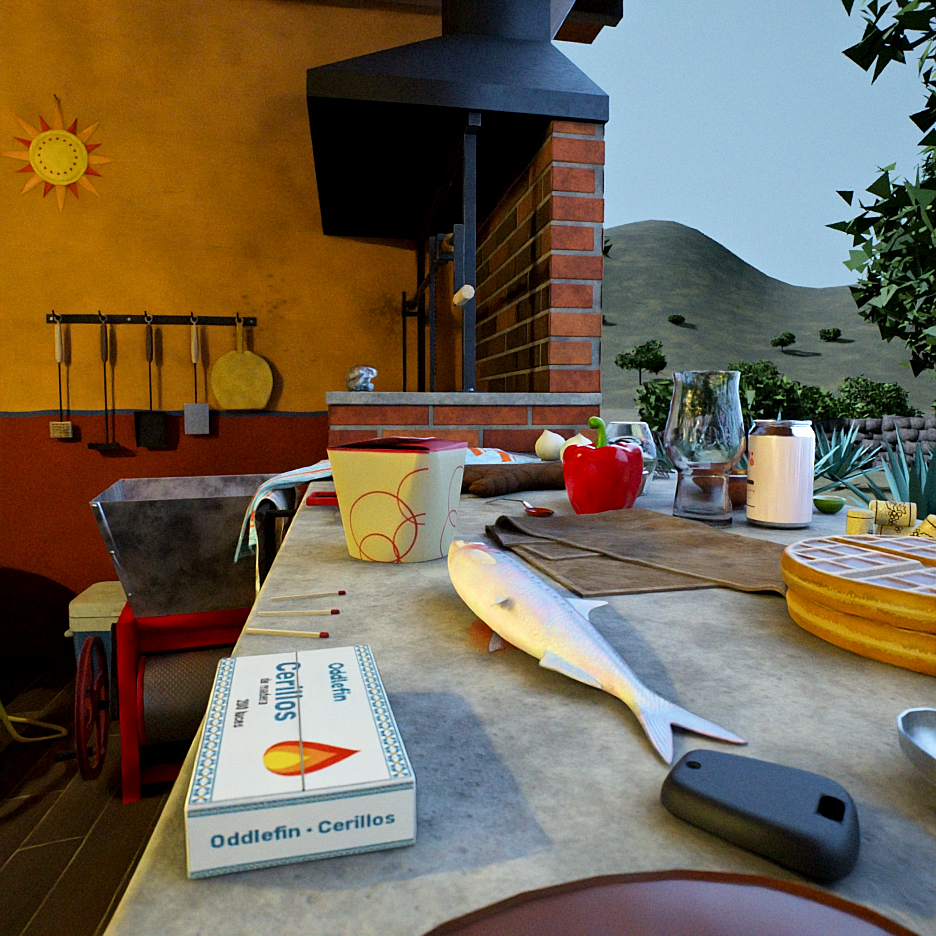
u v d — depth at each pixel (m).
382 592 0.454
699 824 0.195
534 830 0.201
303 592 0.455
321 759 0.201
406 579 0.487
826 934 0.139
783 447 0.679
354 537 0.546
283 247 2.642
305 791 0.184
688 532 0.601
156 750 1.913
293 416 2.691
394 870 0.182
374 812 0.189
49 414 2.523
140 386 2.578
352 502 0.538
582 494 0.711
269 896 0.171
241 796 0.180
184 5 2.512
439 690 0.300
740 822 0.187
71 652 2.593
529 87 1.541
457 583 0.401
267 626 0.386
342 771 0.194
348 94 1.465
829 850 0.175
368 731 0.218
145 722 1.655
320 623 0.391
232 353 2.590
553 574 0.491
